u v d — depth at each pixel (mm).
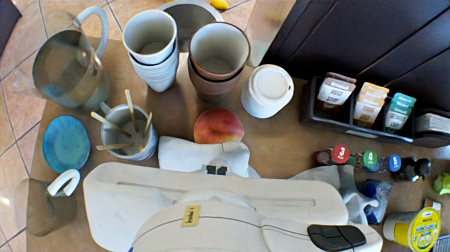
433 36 350
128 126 452
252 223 113
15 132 1089
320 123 493
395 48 409
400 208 535
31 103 1153
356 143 546
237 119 439
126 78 477
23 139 1097
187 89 498
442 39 349
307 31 426
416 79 497
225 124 420
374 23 366
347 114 510
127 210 149
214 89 388
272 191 204
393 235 472
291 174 502
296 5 369
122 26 1376
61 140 415
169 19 341
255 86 442
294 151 513
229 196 163
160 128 471
